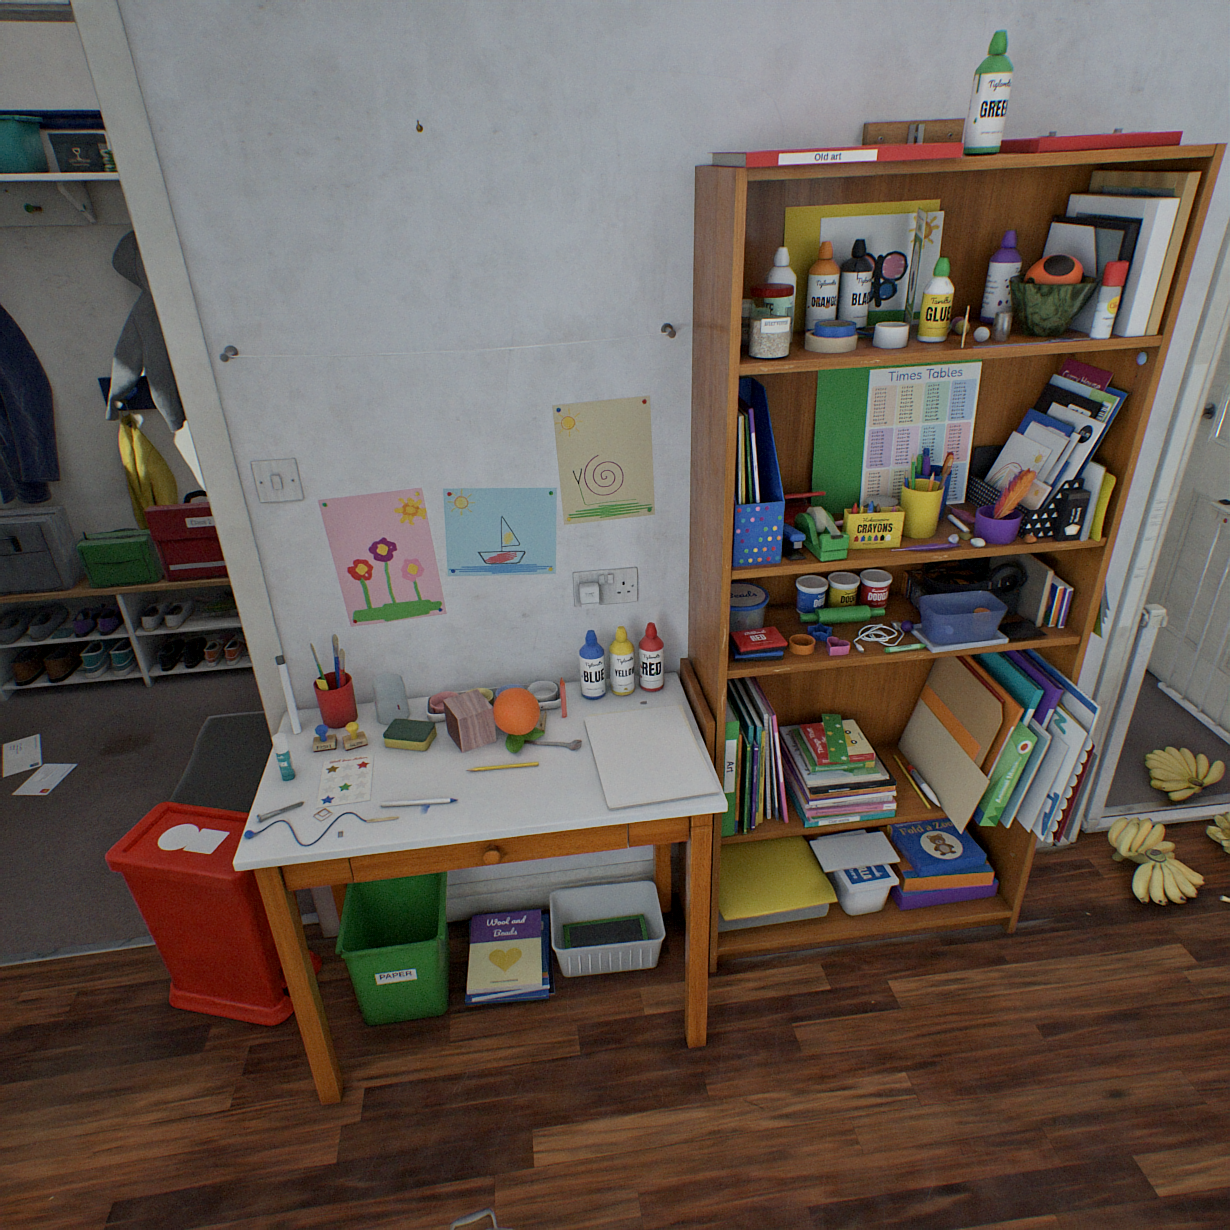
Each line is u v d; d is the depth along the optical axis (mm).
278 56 1429
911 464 1704
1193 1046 1976
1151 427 1963
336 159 1505
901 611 1968
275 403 1675
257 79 1439
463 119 1503
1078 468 1695
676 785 1681
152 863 1909
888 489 1895
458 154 1526
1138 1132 1812
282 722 1925
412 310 1632
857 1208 1695
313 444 1721
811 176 1354
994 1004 2076
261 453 1715
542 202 1579
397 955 1964
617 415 1778
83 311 3080
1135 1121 1832
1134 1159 1766
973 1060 1954
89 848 2639
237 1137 1853
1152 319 1546
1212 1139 1799
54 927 2374
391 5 1419
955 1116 1845
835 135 1596
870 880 2173
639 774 1713
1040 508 1756
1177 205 1463
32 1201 1762
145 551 3175
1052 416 1794
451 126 1505
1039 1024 2028
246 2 1393
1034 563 1866
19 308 3051
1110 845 2525
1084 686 2288
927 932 2260
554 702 1927
